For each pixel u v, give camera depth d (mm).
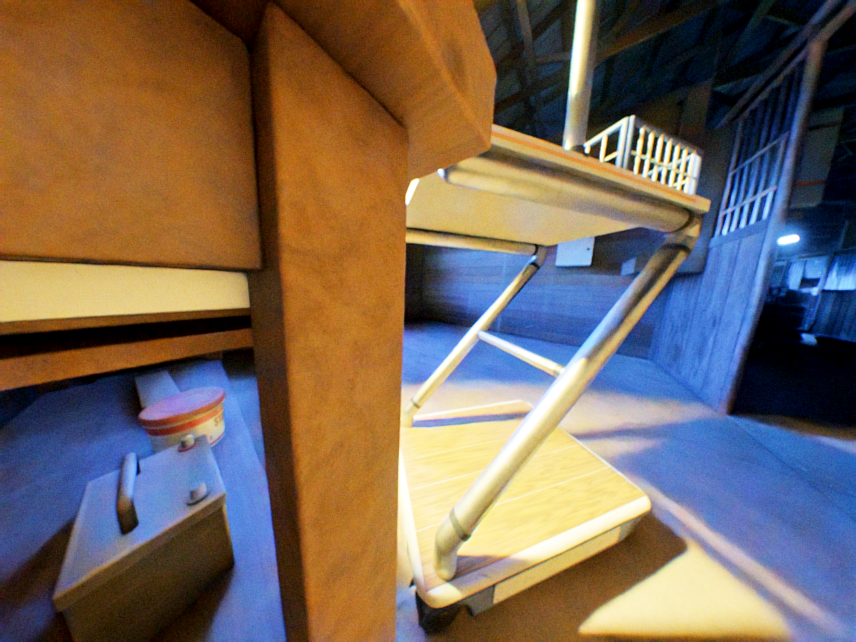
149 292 92
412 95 89
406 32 66
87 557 211
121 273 85
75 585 191
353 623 124
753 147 1191
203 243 68
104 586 207
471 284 3403
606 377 1634
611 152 2151
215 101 66
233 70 68
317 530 95
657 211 375
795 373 1909
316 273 80
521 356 555
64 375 73
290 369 77
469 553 412
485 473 400
